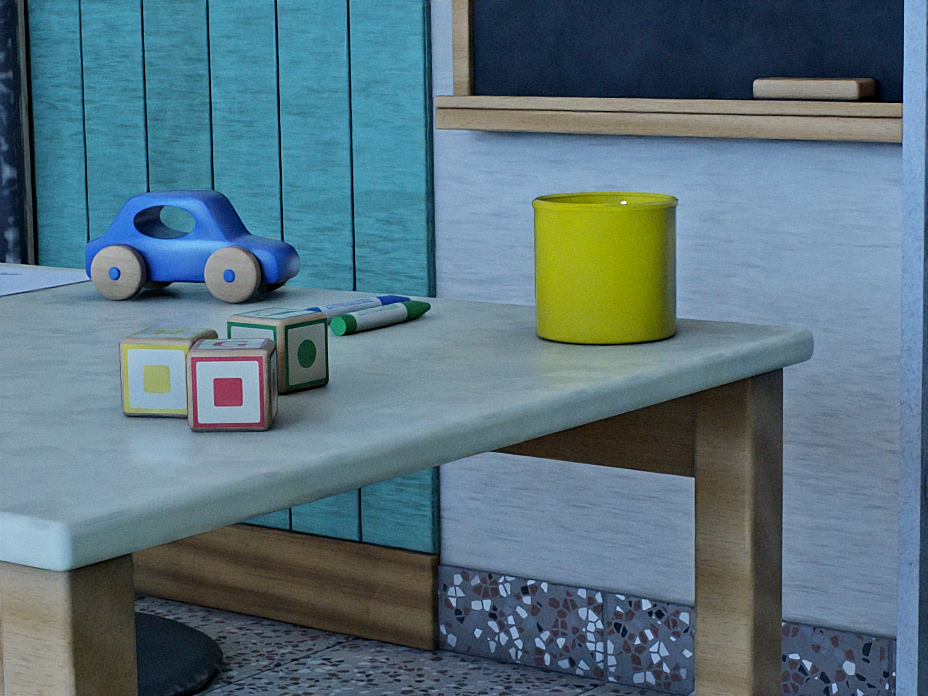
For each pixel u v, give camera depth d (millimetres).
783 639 2090
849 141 1992
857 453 2027
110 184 2516
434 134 2259
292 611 2431
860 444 2024
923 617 1726
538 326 1182
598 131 2053
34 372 1104
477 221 2242
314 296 1366
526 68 2167
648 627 2177
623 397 1061
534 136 2188
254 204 2394
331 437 930
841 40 1968
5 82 2163
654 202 1154
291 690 2205
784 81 1953
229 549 2474
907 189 1679
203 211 1347
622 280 1152
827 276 2022
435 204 2269
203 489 841
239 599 2475
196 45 2413
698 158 2084
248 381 939
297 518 2416
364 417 972
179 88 2436
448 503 2309
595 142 2148
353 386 1050
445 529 2316
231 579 2478
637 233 1151
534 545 2252
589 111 2058
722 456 1197
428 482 2304
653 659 2178
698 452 1206
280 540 2428
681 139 2092
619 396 1058
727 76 2039
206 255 1351
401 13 2247
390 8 2254
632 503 2176
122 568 824
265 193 2383
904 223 1684
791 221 2036
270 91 2361
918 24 1656
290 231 2369
